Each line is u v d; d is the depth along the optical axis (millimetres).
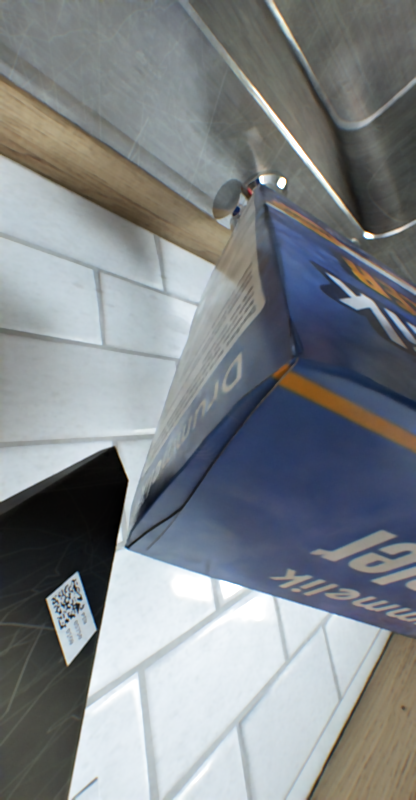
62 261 237
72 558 60
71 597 56
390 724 310
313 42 326
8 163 230
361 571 65
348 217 357
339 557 61
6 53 177
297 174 289
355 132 422
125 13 171
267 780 230
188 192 285
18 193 228
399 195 397
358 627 383
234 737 222
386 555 58
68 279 236
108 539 70
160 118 224
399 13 316
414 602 74
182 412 65
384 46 340
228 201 242
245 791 216
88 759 160
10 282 204
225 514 55
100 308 252
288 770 246
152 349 276
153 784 179
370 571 64
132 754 175
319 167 301
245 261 74
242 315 53
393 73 367
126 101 210
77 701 52
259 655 260
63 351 216
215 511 54
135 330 269
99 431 218
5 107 203
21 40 174
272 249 54
